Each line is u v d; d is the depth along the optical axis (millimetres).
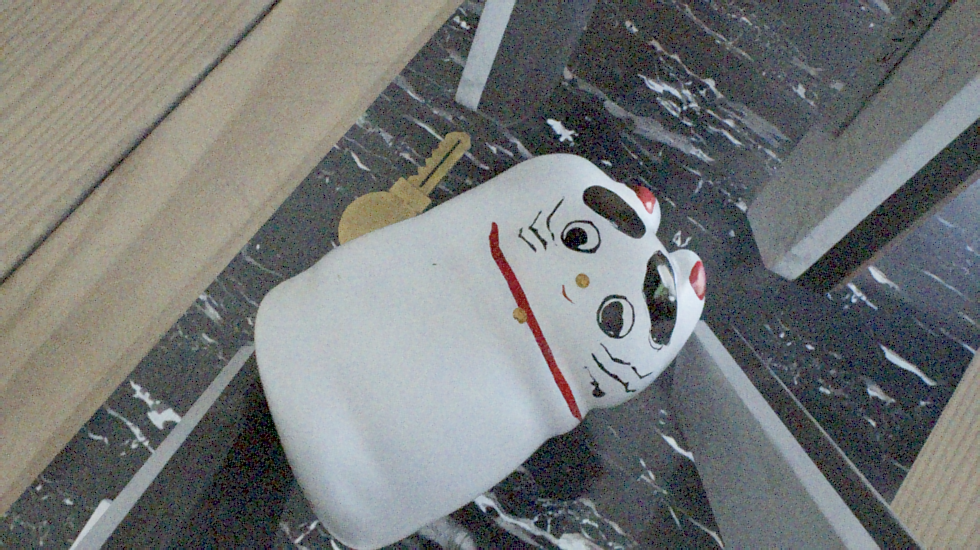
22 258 150
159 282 149
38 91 158
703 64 168
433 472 72
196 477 65
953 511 147
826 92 168
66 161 154
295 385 72
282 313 77
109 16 163
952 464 149
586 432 146
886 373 153
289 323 76
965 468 149
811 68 170
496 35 56
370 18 167
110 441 140
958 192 50
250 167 156
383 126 160
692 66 168
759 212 72
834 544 51
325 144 159
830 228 55
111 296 148
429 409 71
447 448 72
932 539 145
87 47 161
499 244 81
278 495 84
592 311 73
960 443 150
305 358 73
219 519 67
